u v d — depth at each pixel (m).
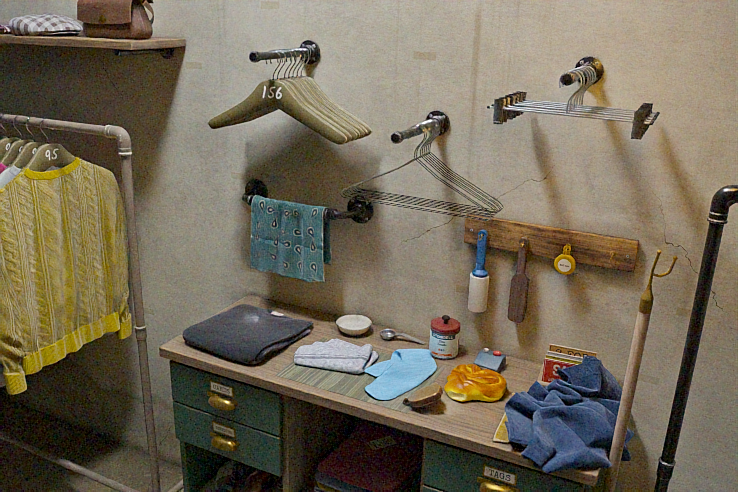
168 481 2.595
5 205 1.906
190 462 2.049
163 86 2.176
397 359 1.837
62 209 2.087
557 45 1.619
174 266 2.379
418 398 1.618
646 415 1.780
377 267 2.016
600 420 1.494
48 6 2.301
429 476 1.619
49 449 2.748
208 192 2.217
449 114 1.787
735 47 1.456
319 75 1.921
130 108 2.264
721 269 1.598
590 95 1.619
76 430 2.881
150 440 2.179
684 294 1.652
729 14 1.443
